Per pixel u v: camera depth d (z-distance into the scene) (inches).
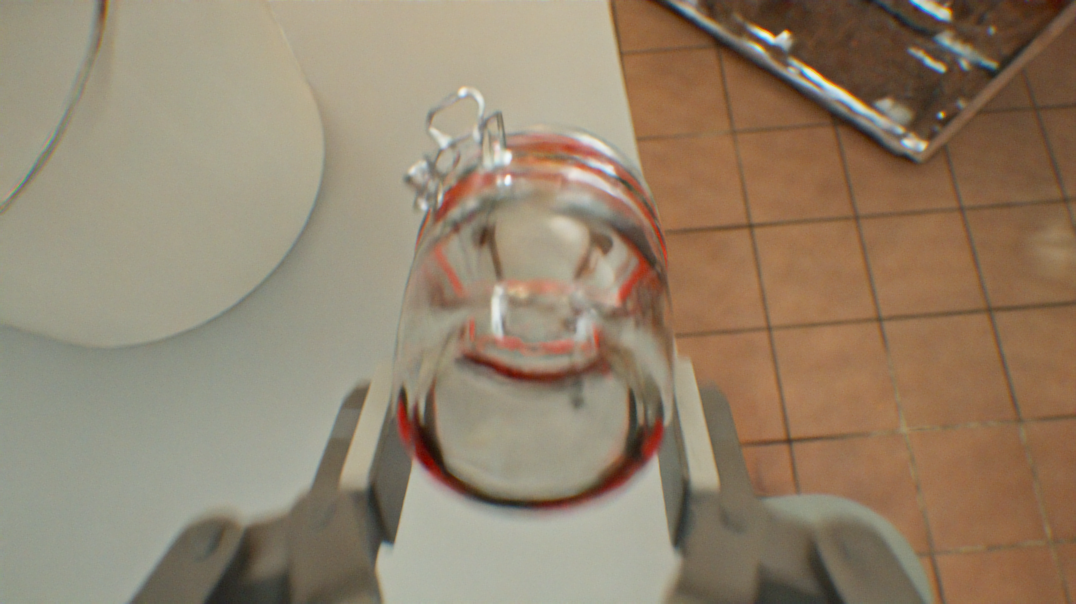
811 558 4.39
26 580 15.66
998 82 39.58
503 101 18.85
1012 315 46.92
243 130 13.66
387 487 5.26
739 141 51.16
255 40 13.57
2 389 16.94
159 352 17.10
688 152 51.02
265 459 16.29
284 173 15.86
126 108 10.65
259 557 4.60
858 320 47.17
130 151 11.22
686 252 48.81
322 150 18.21
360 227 17.91
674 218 49.56
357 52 19.42
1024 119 51.09
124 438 16.52
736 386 46.05
